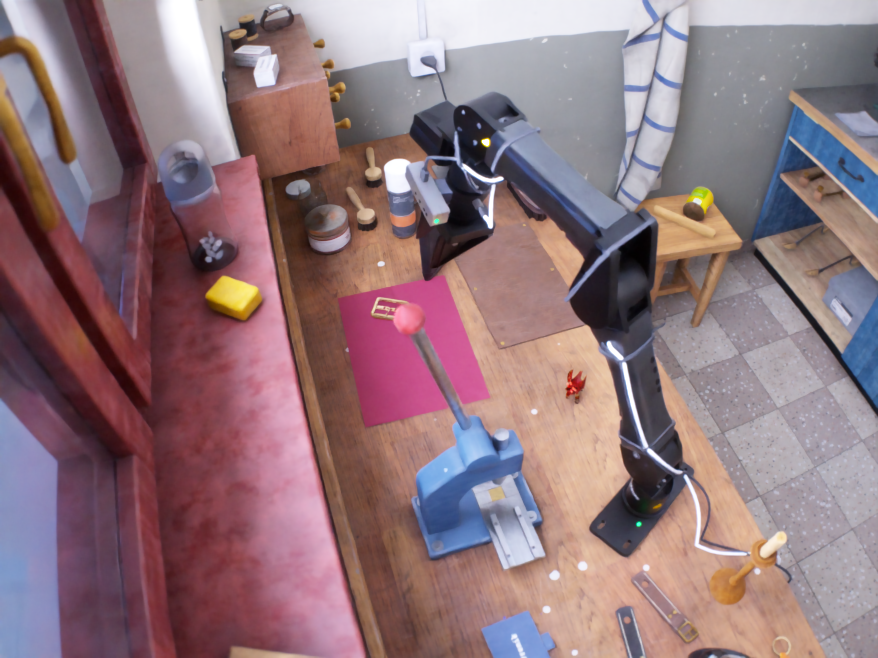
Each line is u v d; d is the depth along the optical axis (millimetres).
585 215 647
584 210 649
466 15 1377
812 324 2135
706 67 1669
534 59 1520
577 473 931
